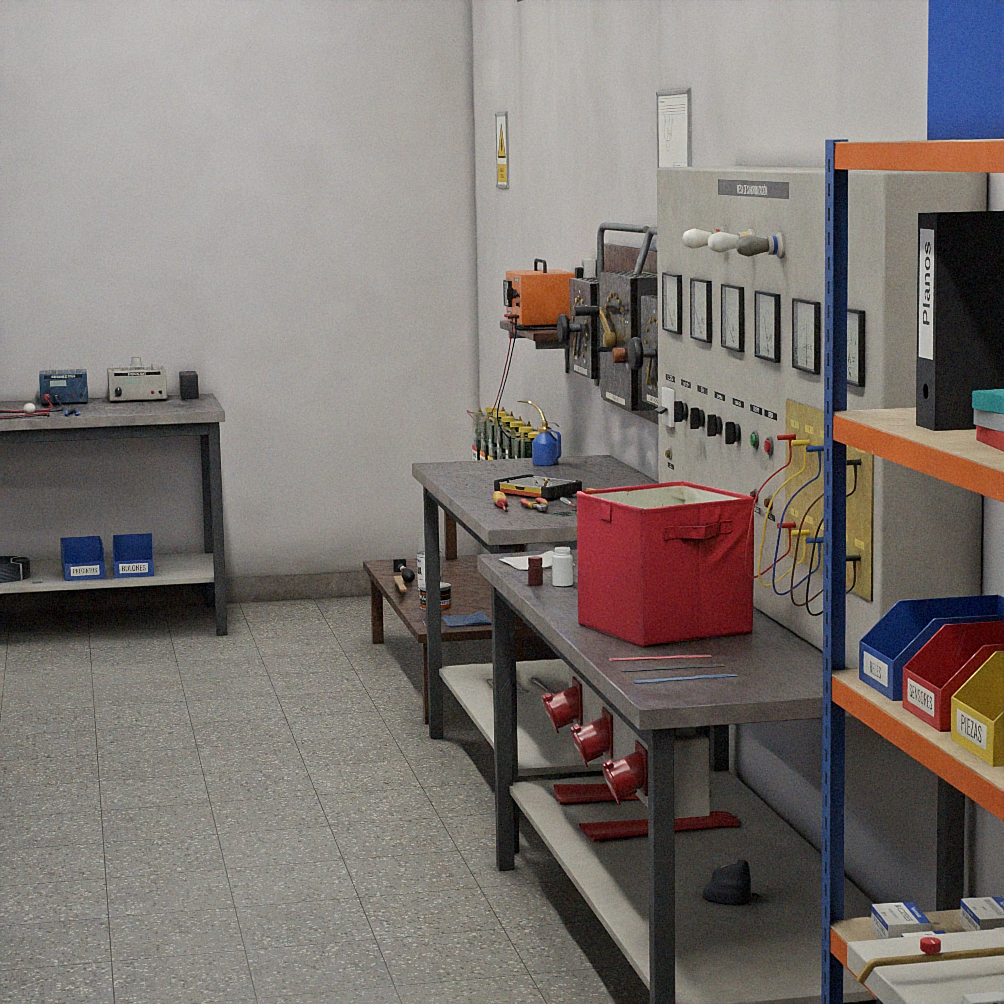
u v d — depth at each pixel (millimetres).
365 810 6192
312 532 9079
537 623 4881
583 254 7182
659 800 4080
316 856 5798
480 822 6063
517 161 8141
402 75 8872
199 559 8811
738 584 4590
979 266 3298
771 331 4656
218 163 8788
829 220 3525
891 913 3621
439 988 4874
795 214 4472
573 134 7240
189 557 8858
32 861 5800
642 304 5946
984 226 3290
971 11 3315
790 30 5069
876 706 3430
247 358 8924
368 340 9005
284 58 8776
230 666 7947
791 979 4291
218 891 5539
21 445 8808
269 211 8853
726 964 4376
